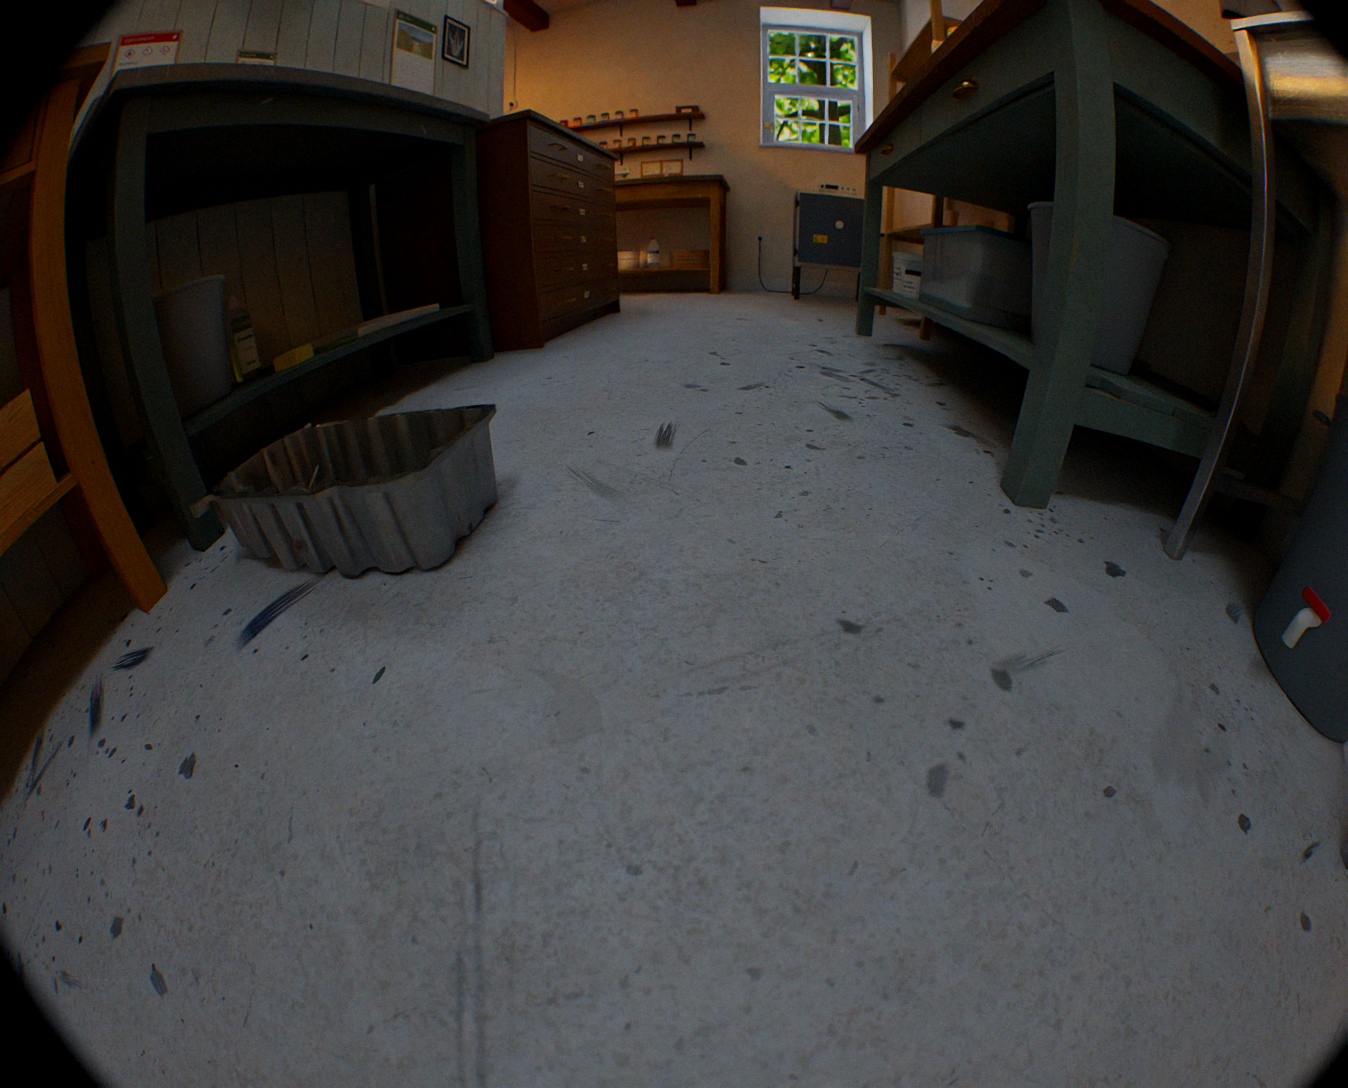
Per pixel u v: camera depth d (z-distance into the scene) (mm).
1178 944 117
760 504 560
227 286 694
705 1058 137
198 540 469
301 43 440
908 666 351
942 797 256
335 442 564
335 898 177
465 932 183
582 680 344
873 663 355
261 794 219
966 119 538
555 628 389
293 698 299
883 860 226
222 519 570
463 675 341
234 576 435
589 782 274
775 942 191
